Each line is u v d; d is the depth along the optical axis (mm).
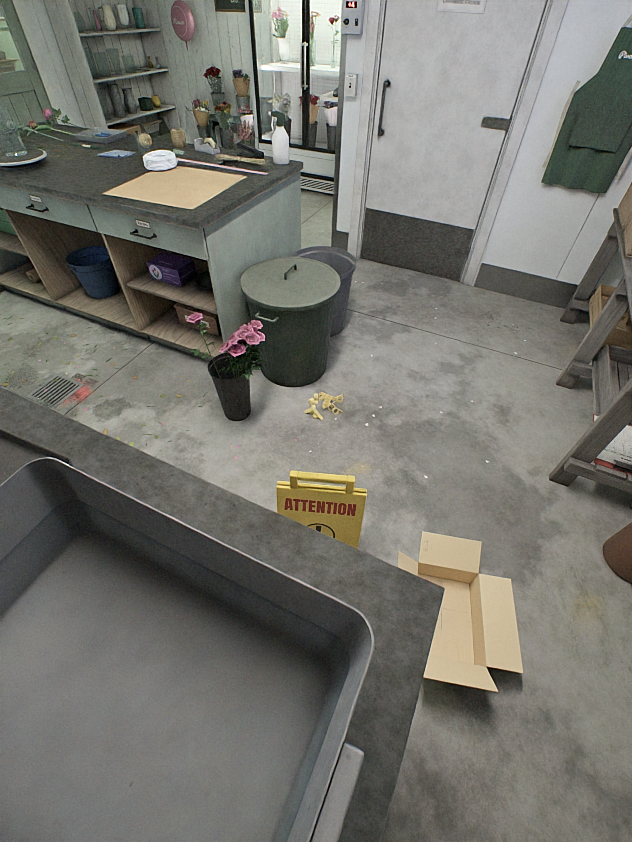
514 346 2536
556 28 1929
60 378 2224
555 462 1911
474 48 2122
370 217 3020
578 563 1570
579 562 1573
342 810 313
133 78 4682
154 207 1661
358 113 2576
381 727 503
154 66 4753
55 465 544
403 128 2528
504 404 2174
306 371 2141
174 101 4953
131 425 2002
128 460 777
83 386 2186
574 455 1675
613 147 2097
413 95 2385
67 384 2190
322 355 2141
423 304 2845
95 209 1801
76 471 525
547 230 2571
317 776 362
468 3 2009
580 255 2585
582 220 2449
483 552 1594
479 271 2943
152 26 4447
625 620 1426
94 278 2470
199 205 1684
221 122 4404
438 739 1185
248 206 1865
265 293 1817
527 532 1658
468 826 1055
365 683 536
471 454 1932
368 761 480
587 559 1582
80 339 2472
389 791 461
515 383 2294
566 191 2384
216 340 2322
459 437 2004
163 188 1819
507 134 2320
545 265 2720
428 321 2700
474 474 1852
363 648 417
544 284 2806
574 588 1503
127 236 1833
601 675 1306
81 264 2576
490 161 2449
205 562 521
